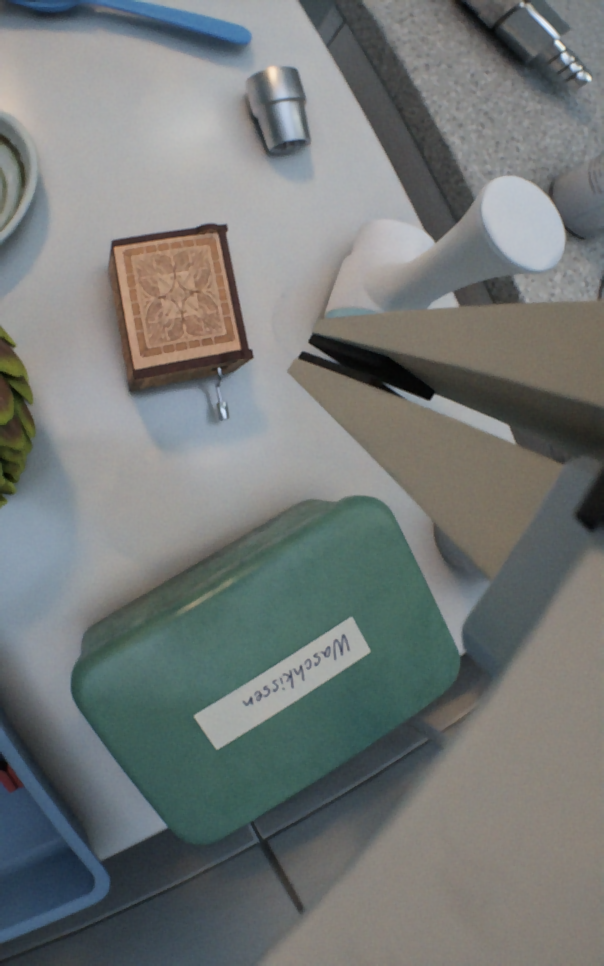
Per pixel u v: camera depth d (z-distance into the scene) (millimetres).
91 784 298
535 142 360
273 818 389
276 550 248
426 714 436
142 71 286
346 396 93
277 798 252
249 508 320
